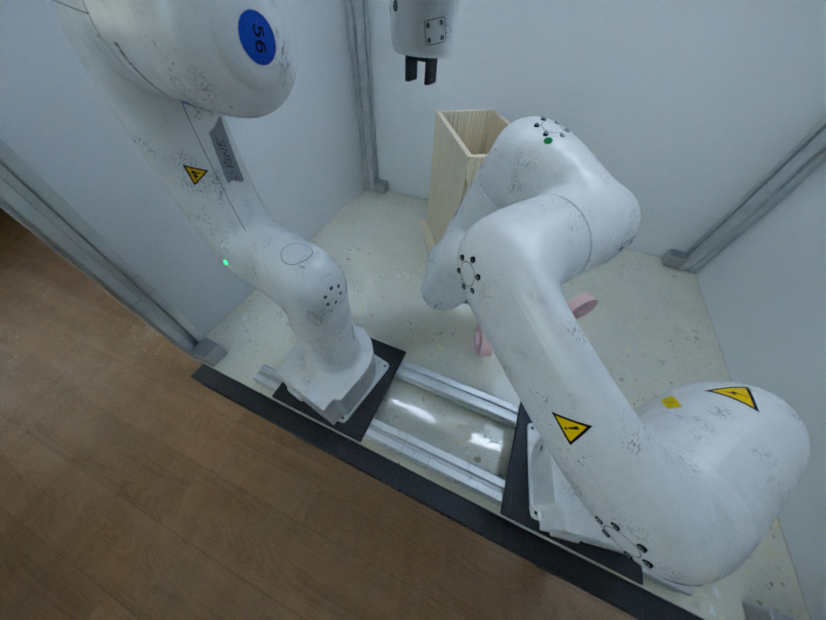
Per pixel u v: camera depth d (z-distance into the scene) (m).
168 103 0.205
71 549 0.910
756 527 0.149
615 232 0.213
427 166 0.873
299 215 0.727
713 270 0.682
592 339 0.598
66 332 1.453
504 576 0.895
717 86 0.522
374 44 0.699
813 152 0.506
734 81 0.510
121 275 0.391
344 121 0.768
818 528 0.357
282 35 0.147
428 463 0.412
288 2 0.512
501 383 0.529
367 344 0.449
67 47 0.302
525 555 0.373
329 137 0.734
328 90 0.676
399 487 0.420
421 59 0.292
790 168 0.532
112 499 1.000
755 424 0.177
